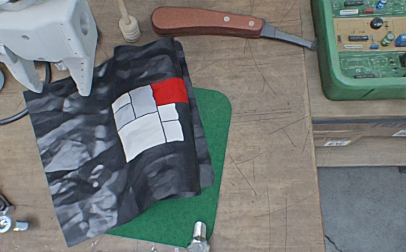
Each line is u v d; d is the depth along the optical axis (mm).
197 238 327
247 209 368
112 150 380
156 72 386
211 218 362
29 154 389
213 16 413
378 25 715
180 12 416
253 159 383
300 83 408
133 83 384
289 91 405
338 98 671
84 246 360
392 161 1112
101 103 397
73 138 382
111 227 360
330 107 686
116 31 431
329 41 603
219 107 397
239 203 370
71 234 357
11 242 362
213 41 425
